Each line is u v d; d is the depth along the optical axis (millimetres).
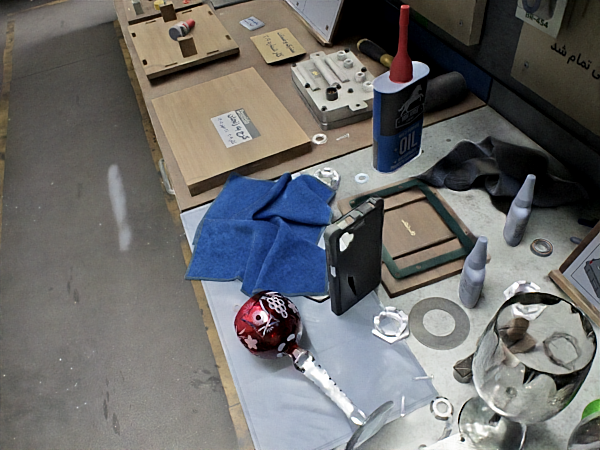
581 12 644
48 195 2273
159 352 1638
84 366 1632
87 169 2377
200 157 875
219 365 1581
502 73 884
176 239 1988
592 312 594
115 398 1542
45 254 2011
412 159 845
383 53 1056
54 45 3401
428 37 1042
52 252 2015
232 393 1511
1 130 2709
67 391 1576
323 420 557
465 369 560
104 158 2423
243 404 580
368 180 825
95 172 2353
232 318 664
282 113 942
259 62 1142
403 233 721
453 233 711
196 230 781
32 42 3478
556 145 799
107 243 2016
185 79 1126
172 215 2087
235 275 708
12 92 2999
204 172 845
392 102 724
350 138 909
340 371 595
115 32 3435
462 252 676
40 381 1611
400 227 730
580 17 648
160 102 1018
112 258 1955
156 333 1691
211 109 978
